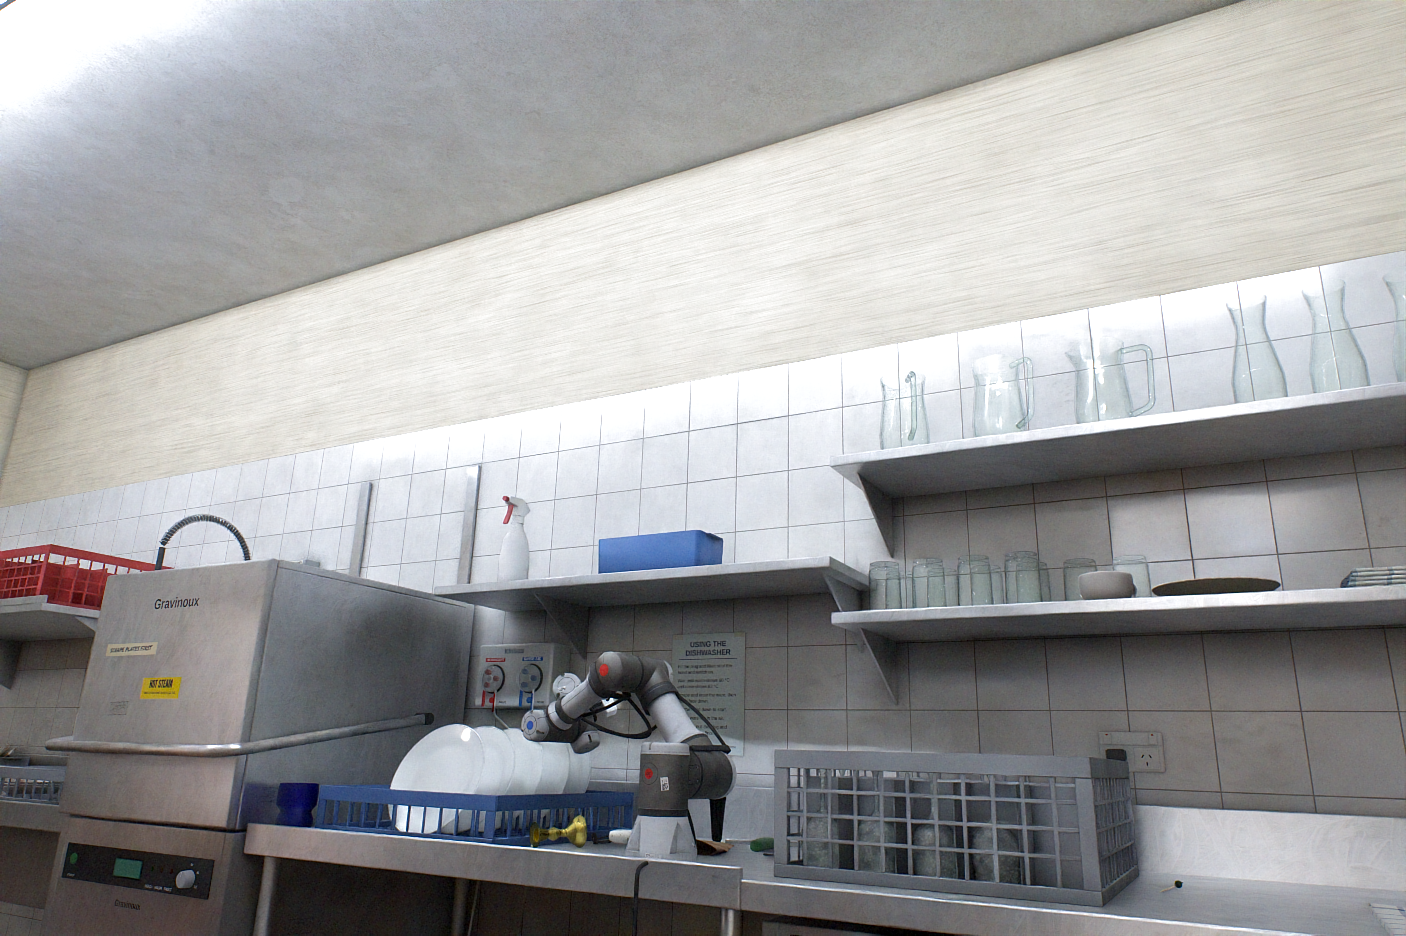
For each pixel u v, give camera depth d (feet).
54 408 14.552
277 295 12.470
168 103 8.813
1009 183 7.801
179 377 13.082
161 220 10.790
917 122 8.392
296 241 11.146
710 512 8.341
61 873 7.590
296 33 7.899
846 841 4.964
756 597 7.901
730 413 8.520
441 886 8.393
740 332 8.707
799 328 8.409
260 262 11.656
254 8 7.646
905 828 5.024
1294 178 6.738
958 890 4.634
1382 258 6.333
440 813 6.295
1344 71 6.769
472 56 8.096
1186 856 5.918
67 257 11.684
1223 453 6.249
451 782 6.747
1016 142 7.871
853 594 7.286
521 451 9.624
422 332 10.862
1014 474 6.833
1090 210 7.404
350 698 7.773
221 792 6.843
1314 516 6.122
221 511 11.793
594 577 7.537
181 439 12.649
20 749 12.517
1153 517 6.586
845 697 7.302
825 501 7.832
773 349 8.482
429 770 6.913
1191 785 6.051
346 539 10.540
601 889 5.314
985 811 5.000
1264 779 5.874
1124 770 5.655
